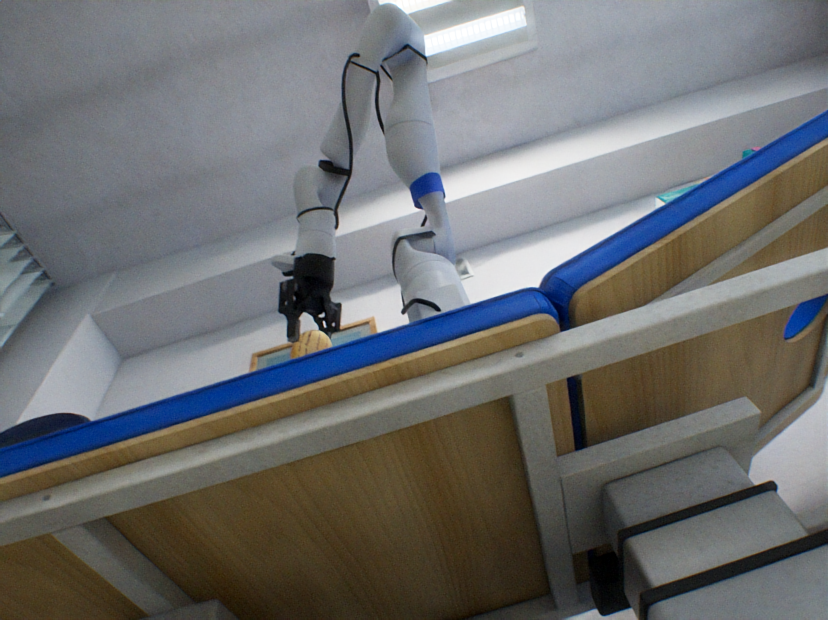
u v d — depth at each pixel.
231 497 0.651
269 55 2.067
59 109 2.045
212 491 0.640
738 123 2.131
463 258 2.208
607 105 2.392
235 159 2.267
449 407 0.574
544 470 0.662
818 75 2.216
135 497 0.576
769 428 1.024
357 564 0.774
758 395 0.956
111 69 2.001
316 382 0.585
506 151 2.397
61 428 0.703
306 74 2.127
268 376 0.606
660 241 0.630
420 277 0.763
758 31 2.305
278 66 2.094
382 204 2.270
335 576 0.782
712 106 2.224
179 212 2.354
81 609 0.736
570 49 2.232
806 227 0.783
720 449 0.686
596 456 0.687
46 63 1.950
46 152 2.123
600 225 2.154
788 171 0.694
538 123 2.390
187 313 2.215
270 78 2.114
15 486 0.587
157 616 0.700
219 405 0.588
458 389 0.562
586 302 0.598
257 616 0.812
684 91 2.410
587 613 1.015
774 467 1.147
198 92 2.098
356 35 2.077
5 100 1.993
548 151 2.274
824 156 0.725
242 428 0.591
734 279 0.577
